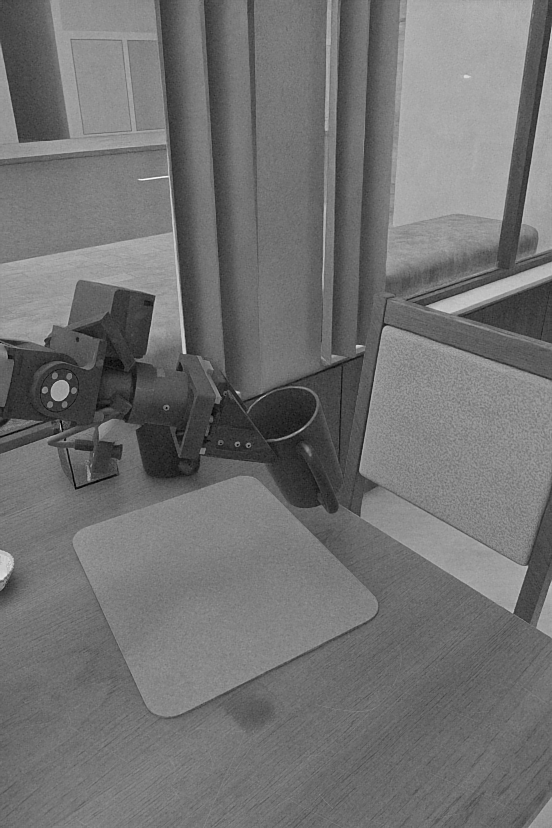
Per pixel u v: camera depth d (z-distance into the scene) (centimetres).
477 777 51.2
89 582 72.6
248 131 123.0
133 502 86.5
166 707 57.4
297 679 60.3
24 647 64.2
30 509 85.4
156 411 59.0
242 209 130.1
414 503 114.5
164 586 71.4
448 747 53.7
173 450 89.3
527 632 64.8
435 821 48.2
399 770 52.0
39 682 60.3
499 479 99.8
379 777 51.5
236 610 68.0
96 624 66.9
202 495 87.1
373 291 168.0
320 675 60.7
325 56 140.0
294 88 137.7
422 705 57.5
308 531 79.8
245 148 124.2
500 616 66.9
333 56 134.4
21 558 76.5
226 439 62.1
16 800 50.1
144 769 52.4
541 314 254.7
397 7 136.8
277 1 127.2
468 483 104.5
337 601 68.9
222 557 75.7
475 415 101.0
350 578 72.1
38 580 73.0
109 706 57.9
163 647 63.6
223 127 123.7
